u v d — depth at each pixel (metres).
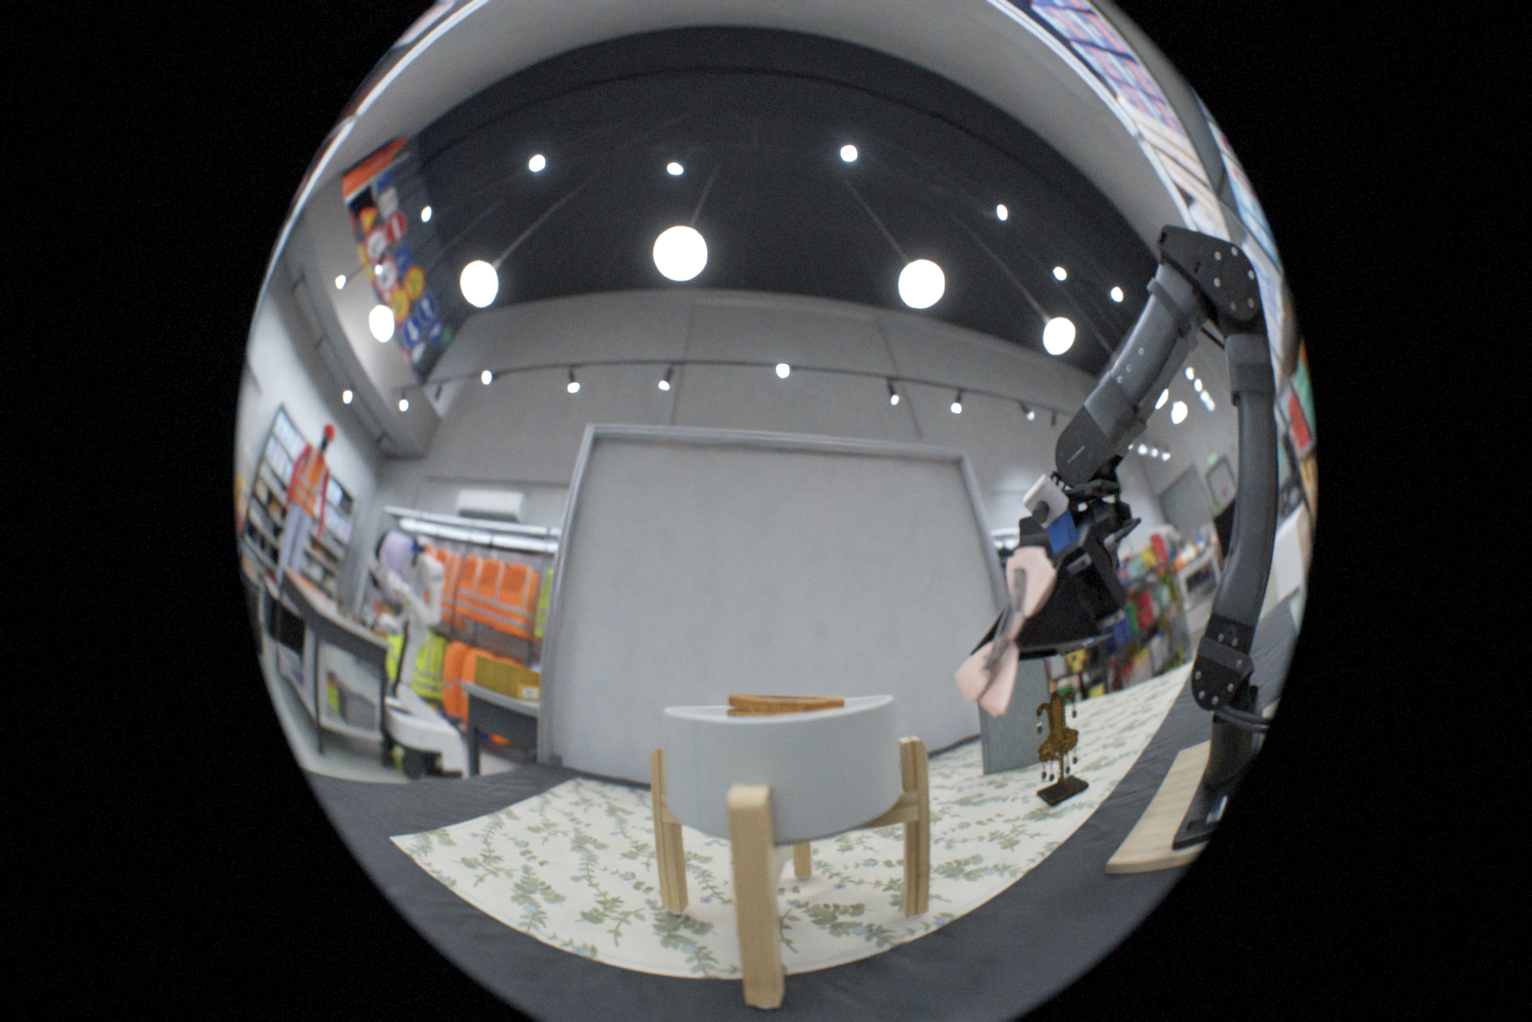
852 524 1.024
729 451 1.091
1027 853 0.142
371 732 0.502
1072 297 5.667
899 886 0.179
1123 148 0.939
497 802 0.244
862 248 5.529
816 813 0.139
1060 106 1.256
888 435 4.892
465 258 4.236
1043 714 0.381
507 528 2.902
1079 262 4.864
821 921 0.146
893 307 6.571
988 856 0.173
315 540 1.318
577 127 3.141
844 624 0.872
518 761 1.968
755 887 0.101
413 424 3.167
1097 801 0.144
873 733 0.177
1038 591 0.170
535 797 0.323
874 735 0.176
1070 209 3.817
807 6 1.431
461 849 0.097
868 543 1.002
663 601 0.829
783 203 4.842
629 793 0.485
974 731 0.730
